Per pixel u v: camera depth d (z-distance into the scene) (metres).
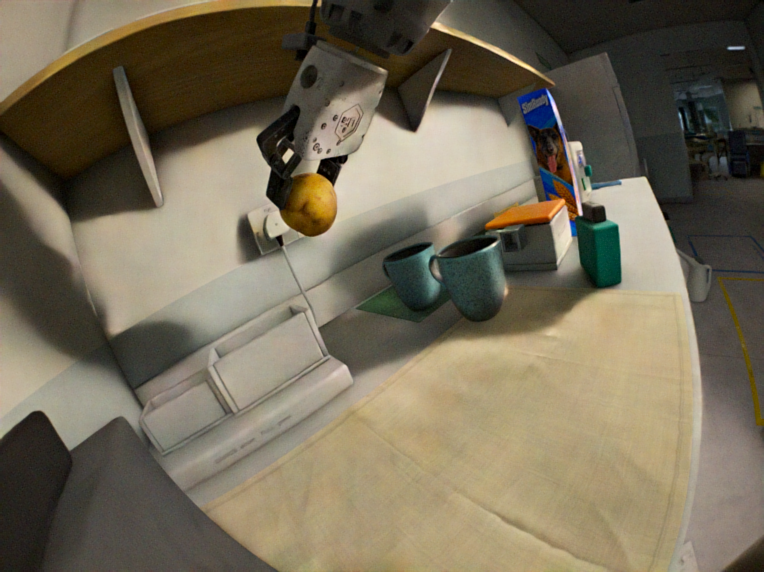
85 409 0.182
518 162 1.098
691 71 1.861
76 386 0.182
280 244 0.475
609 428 0.122
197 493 0.191
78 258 0.278
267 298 0.510
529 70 0.685
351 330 0.478
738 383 0.332
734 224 0.975
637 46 1.587
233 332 0.454
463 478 0.150
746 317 0.449
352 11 0.136
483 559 0.092
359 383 0.313
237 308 0.476
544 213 0.373
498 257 0.298
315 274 0.567
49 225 0.188
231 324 0.469
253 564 0.078
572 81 0.841
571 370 0.189
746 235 0.739
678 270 0.199
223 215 0.452
